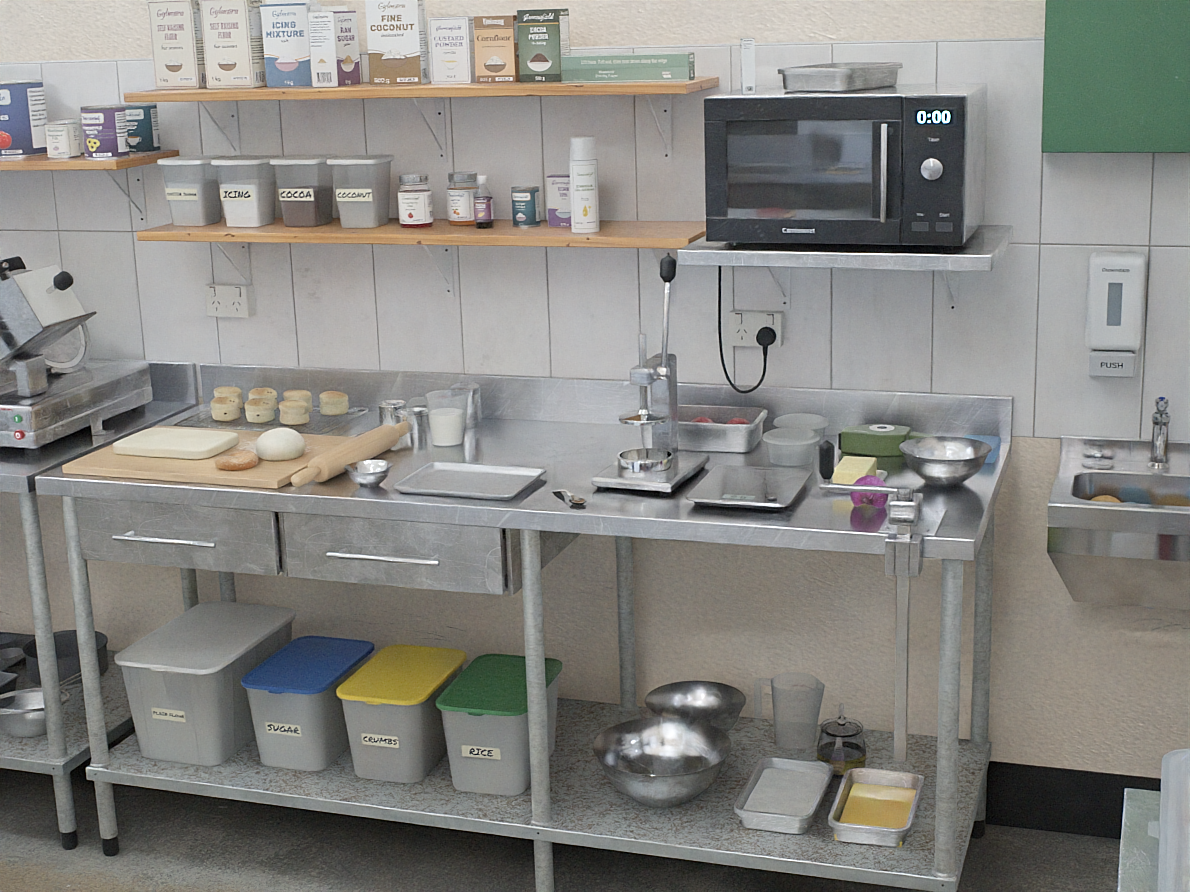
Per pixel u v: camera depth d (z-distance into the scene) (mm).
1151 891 1807
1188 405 3494
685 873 3690
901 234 3190
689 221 3724
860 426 3602
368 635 4267
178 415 4100
